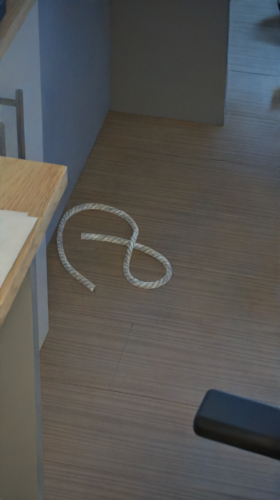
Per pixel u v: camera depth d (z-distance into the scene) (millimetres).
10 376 1974
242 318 2881
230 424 1606
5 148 2177
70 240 3082
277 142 3388
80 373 2750
